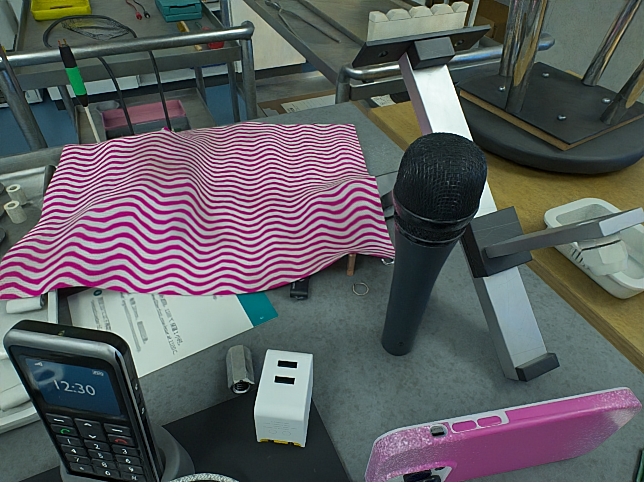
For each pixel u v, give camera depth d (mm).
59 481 259
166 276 381
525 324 316
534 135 566
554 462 277
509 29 628
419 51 313
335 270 394
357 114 614
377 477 231
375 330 348
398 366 325
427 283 269
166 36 718
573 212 471
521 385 316
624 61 1943
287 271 379
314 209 432
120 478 234
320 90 1561
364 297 372
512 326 312
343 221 423
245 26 763
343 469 267
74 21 965
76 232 367
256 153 519
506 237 309
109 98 2487
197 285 375
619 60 1962
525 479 270
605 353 337
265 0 1152
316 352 332
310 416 291
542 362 305
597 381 320
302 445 270
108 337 180
